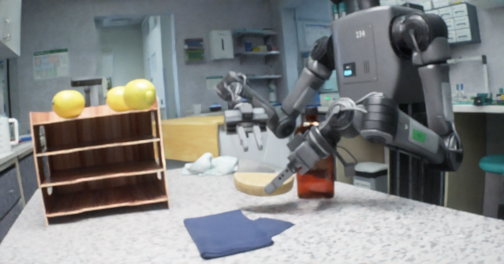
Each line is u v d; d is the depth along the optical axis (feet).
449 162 2.399
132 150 3.347
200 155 5.728
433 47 2.393
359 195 2.646
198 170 4.017
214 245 1.879
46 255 1.802
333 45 3.557
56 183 2.379
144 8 12.305
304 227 2.118
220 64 13.761
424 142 2.254
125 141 2.741
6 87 10.011
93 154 3.193
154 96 2.609
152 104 2.628
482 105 4.720
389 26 2.708
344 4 9.794
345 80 3.363
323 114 9.218
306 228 2.097
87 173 2.747
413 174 3.395
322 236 1.939
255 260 1.720
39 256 1.778
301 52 15.356
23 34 10.351
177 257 1.814
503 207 5.106
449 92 2.485
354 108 2.129
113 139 3.082
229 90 3.207
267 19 14.548
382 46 2.852
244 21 14.098
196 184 3.580
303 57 15.395
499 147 6.127
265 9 14.483
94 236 2.159
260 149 2.839
